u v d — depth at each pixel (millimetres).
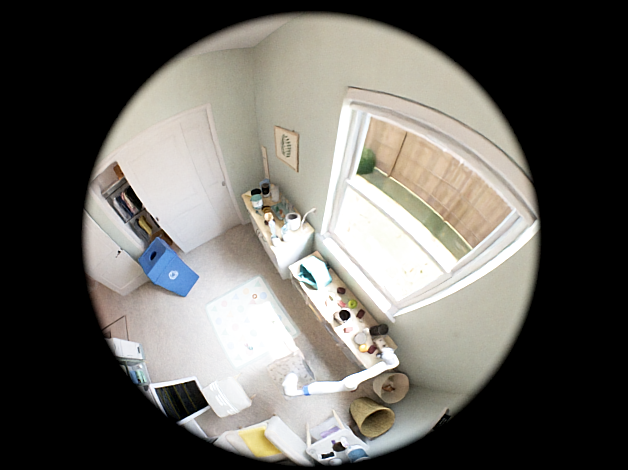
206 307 1700
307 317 1795
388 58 256
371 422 761
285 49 519
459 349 488
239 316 1705
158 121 736
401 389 1024
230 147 1556
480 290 370
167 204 1459
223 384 901
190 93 760
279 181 1760
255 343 1521
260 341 1545
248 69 894
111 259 963
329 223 1411
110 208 807
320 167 1000
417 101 312
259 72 891
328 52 390
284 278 1964
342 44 312
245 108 1279
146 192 1132
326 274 1389
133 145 675
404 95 333
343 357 1486
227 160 1660
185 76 571
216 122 1208
